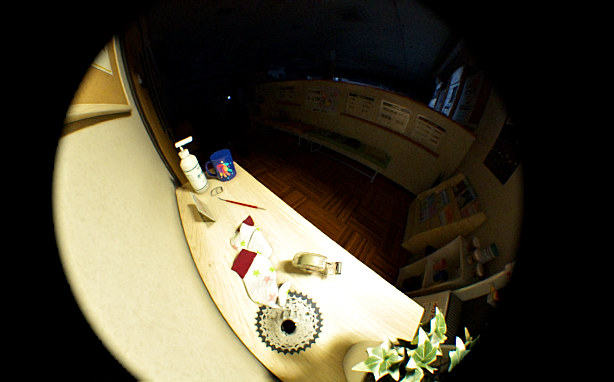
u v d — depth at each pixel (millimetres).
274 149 2458
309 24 1960
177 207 371
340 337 144
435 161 1044
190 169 327
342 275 234
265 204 375
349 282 222
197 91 8017
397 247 1036
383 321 149
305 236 304
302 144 2580
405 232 1123
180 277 159
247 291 213
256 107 3056
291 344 135
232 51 3887
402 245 1023
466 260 242
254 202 380
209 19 1063
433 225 767
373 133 1600
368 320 158
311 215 1369
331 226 1268
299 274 241
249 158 2228
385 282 208
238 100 6732
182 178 766
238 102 6821
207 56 3598
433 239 705
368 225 1255
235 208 364
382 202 1484
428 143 1026
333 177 1832
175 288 126
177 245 226
